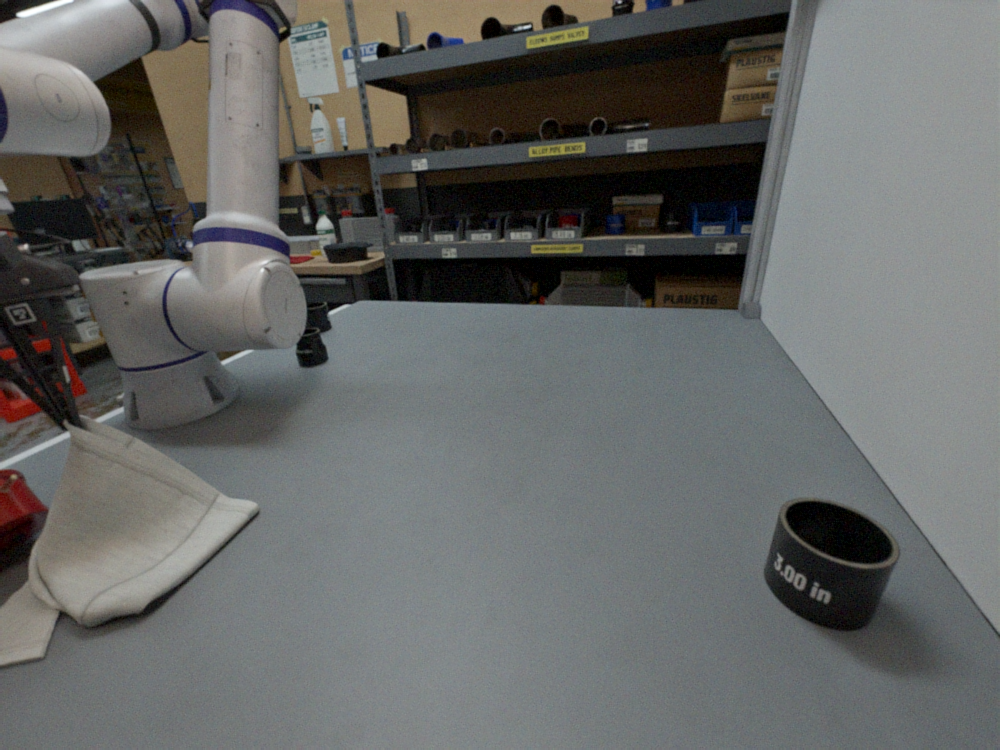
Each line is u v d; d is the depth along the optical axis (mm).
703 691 345
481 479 608
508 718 337
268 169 788
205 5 780
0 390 2710
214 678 381
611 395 809
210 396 846
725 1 1374
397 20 2085
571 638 392
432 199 2435
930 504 464
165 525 530
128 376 791
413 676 371
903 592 411
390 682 368
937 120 500
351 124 2407
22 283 414
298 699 360
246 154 759
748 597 417
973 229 433
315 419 801
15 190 7022
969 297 432
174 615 441
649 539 490
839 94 765
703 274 1977
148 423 803
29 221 3154
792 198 965
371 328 1295
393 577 466
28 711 366
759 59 1431
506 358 1009
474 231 1947
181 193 9575
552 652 382
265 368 1054
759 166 1898
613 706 340
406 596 444
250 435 763
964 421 426
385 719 342
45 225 3241
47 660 406
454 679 367
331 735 335
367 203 2568
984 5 441
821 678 348
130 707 363
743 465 598
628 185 2102
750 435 662
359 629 414
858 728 317
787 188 1004
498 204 2332
